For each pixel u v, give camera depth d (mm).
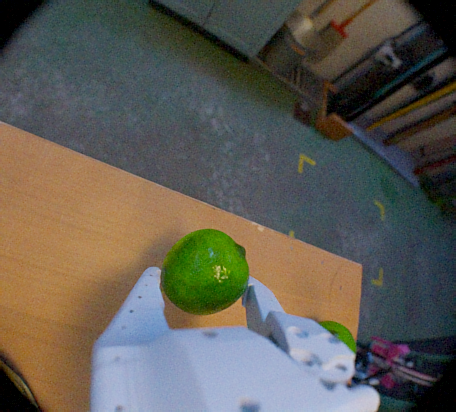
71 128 829
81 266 137
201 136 1087
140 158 934
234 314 177
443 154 1992
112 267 145
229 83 1232
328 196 1431
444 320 2017
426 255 1979
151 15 1086
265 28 1057
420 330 1729
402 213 1870
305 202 1325
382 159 1825
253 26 1060
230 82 1237
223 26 1092
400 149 1995
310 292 217
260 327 91
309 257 225
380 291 1522
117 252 148
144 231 158
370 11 1145
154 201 166
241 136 1199
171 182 976
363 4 1122
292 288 208
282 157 1308
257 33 1090
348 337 175
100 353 50
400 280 1675
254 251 197
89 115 868
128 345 55
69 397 118
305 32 1286
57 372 118
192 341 53
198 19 1074
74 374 122
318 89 1580
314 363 56
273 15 989
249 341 57
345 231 1447
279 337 66
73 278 133
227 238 116
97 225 146
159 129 995
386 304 1533
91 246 142
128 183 160
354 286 249
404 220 1866
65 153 144
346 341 171
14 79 752
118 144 902
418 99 1412
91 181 149
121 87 949
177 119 1045
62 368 120
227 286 104
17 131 132
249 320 111
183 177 1005
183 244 112
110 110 911
